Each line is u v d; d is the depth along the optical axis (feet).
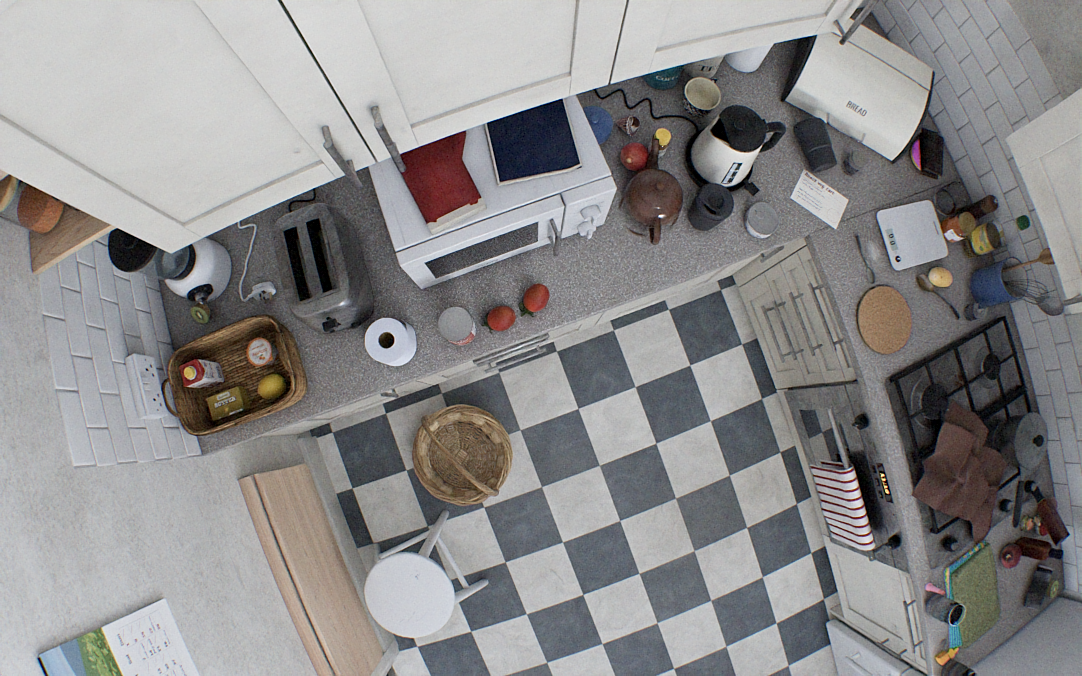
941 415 4.638
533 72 2.949
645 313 7.938
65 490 2.893
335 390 4.869
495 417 7.792
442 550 6.984
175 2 1.548
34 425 2.800
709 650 7.364
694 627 7.412
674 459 7.704
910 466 4.715
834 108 4.897
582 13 2.503
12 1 1.108
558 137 4.142
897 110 4.652
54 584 2.457
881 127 4.805
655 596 7.479
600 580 7.517
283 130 2.598
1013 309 4.857
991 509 4.455
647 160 4.877
